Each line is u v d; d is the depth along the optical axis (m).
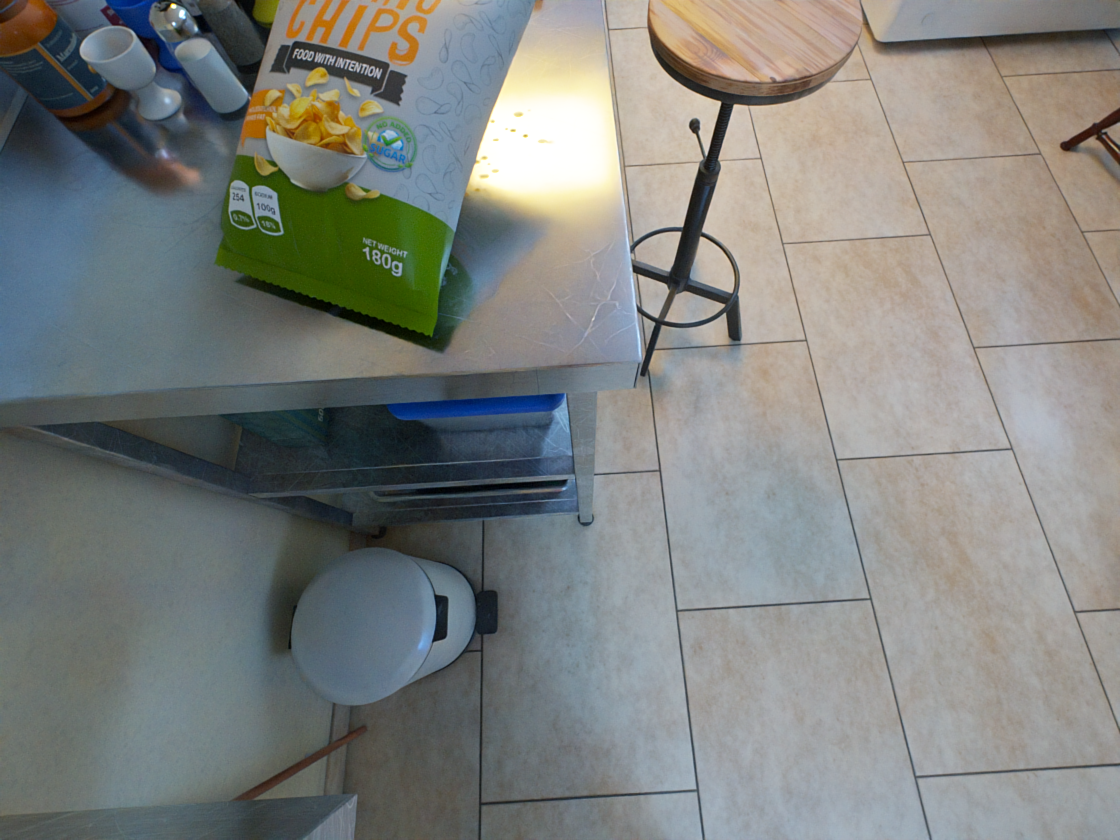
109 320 0.404
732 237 1.527
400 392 0.410
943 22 1.704
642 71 1.794
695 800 1.025
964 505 1.226
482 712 1.089
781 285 1.462
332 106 0.333
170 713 0.638
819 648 1.120
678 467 1.274
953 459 1.267
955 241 1.504
